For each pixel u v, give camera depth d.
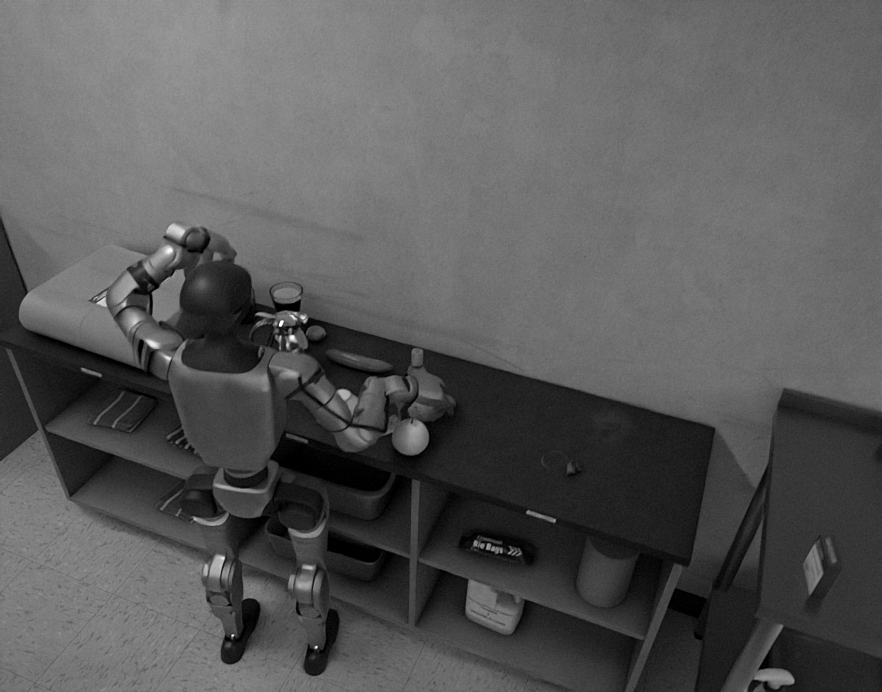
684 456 1.813
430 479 1.733
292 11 1.677
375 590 2.246
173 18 1.798
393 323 2.103
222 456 1.616
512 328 1.963
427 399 1.761
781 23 1.351
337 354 2.012
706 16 1.388
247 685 2.113
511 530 2.048
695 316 1.750
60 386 2.299
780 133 1.457
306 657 2.138
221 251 1.712
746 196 1.550
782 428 1.709
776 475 1.594
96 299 2.005
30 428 2.813
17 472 2.686
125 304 1.606
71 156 2.184
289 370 1.485
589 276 1.791
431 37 1.597
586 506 1.678
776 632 1.423
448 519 2.068
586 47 1.495
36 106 2.121
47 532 2.490
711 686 1.910
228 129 1.926
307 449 2.248
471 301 1.961
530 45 1.533
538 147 1.652
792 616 1.335
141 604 2.297
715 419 1.896
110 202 2.234
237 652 2.153
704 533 2.134
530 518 2.083
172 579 2.370
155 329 1.548
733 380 1.812
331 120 1.801
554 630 2.168
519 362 2.020
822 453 1.652
